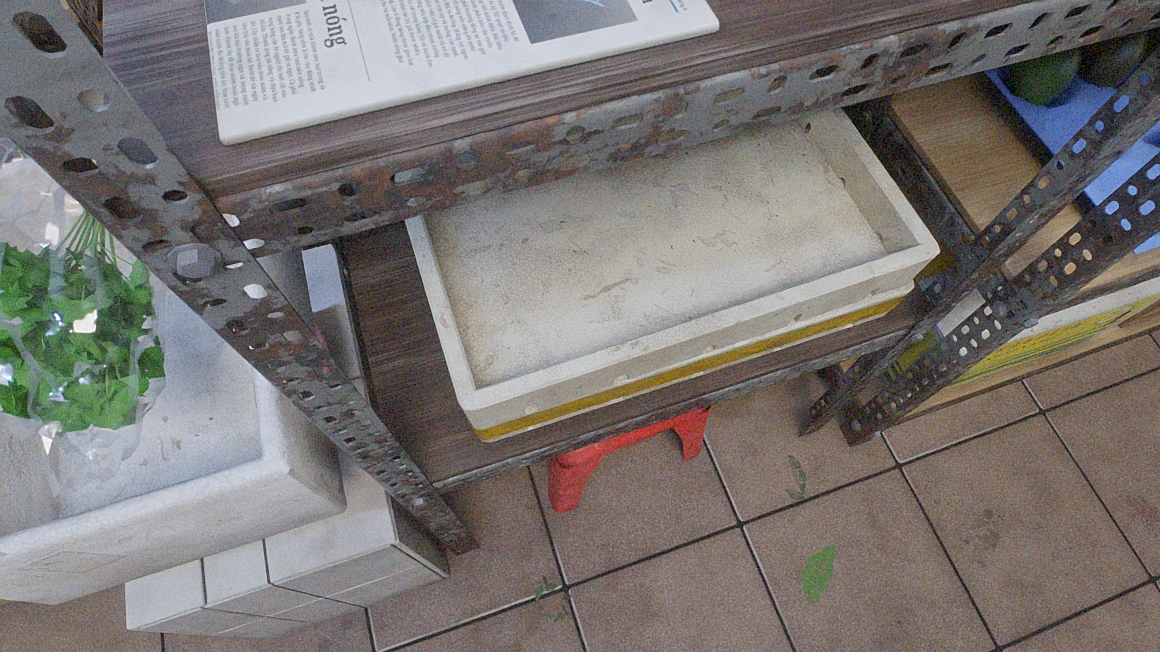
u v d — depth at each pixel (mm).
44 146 213
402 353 752
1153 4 359
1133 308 1024
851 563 1076
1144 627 1038
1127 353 1257
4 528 514
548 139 294
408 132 267
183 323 668
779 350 763
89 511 460
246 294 315
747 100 316
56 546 453
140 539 494
